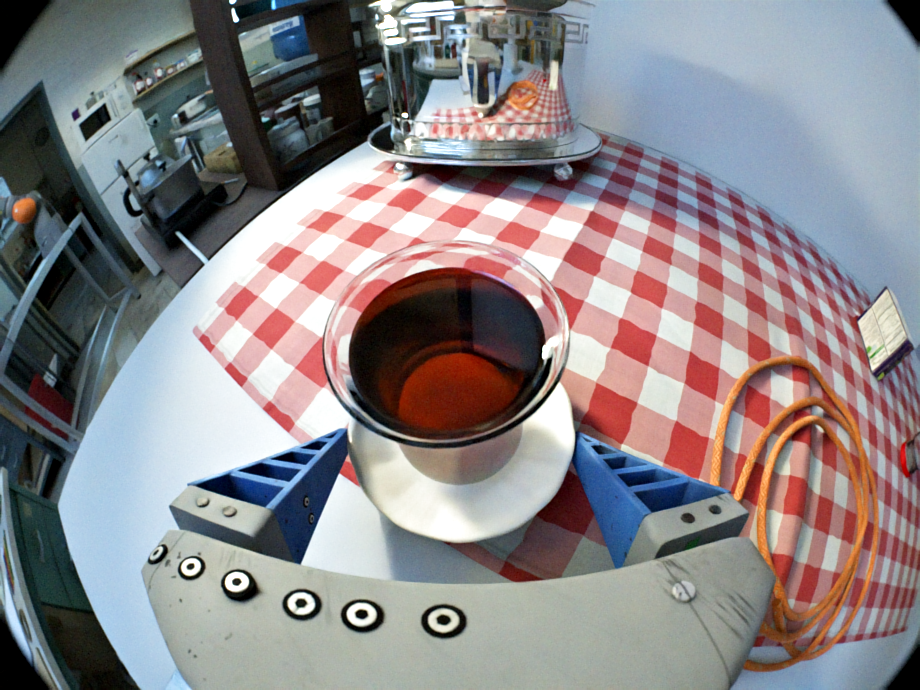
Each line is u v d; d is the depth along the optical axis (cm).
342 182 30.9
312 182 31.7
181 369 18.8
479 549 13.1
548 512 13.9
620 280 21.6
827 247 25.8
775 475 13.0
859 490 9.6
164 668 5.7
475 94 22.1
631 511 8.2
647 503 8.9
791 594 8.1
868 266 20.5
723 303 20.4
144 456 14.7
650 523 7.1
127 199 42.9
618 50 27.2
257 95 45.8
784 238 26.4
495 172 30.0
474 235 24.4
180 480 14.2
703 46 19.8
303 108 80.0
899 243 12.9
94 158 70.6
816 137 17.3
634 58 27.0
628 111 34.0
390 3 15.7
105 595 7.1
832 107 12.1
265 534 6.6
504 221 25.3
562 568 12.3
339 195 29.1
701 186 30.9
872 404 13.5
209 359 19.2
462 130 25.3
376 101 72.0
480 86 21.4
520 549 13.0
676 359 18.0
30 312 67.5
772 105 19.4
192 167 47.9
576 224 24.9
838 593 5.8
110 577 8.4
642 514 7.5
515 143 26.1
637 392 17.0
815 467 12.4
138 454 14.7
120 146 85.3
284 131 53.1
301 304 21.3
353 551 13.0
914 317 14.2
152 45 71.7
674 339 18.8
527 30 16.9
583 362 18.2
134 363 19.2
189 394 17.6
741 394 16.3
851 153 13.8
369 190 29.2
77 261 97.6
